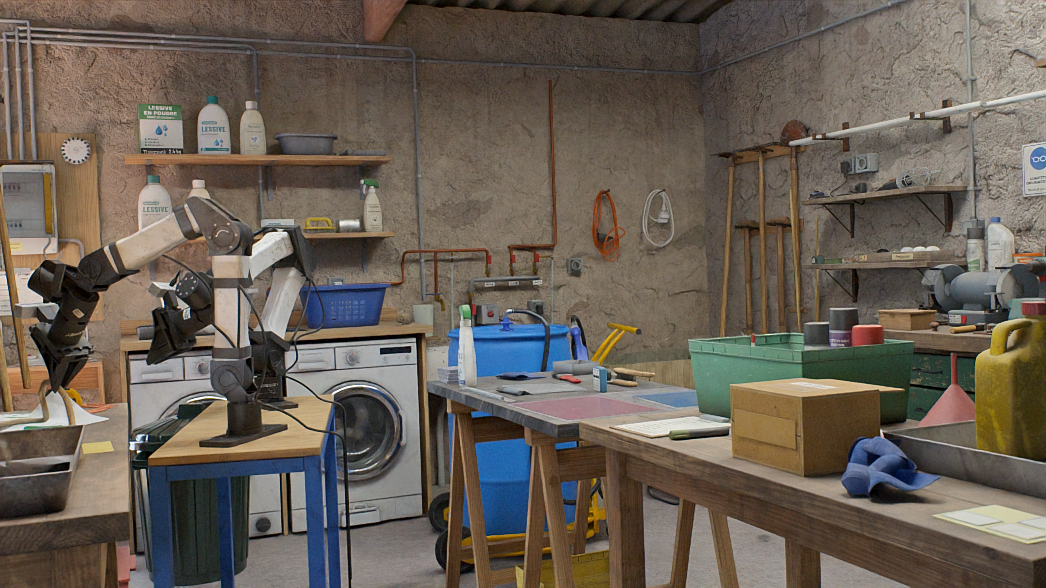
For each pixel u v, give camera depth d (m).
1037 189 3.704
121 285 4.636
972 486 1.459
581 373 3.351
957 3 4.043
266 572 3.796
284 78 4.909
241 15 4.831
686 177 5.802
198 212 1.770
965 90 4.028
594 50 5.570
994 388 1.594
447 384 3.228
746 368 2.086
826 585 3.410
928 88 4.213
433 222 5.205
